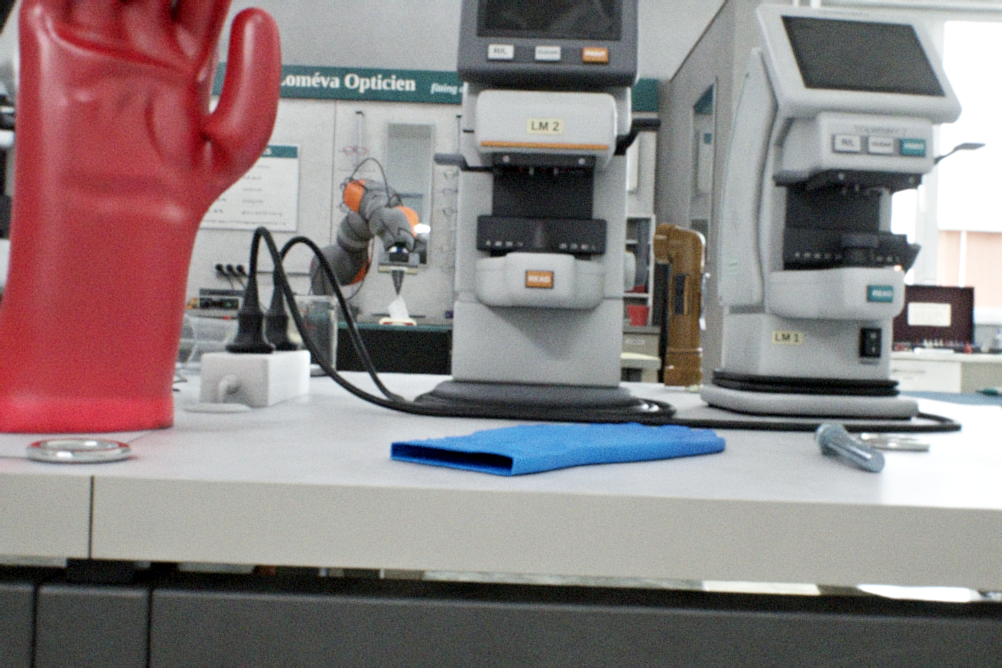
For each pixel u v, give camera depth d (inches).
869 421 36.80
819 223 37.98
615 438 22.80
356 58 213.85
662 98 214.13
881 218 38.29
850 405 37.03
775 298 37.54
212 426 26.87
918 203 217.96
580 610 18.38
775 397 36.79
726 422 31.41
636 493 18.34
